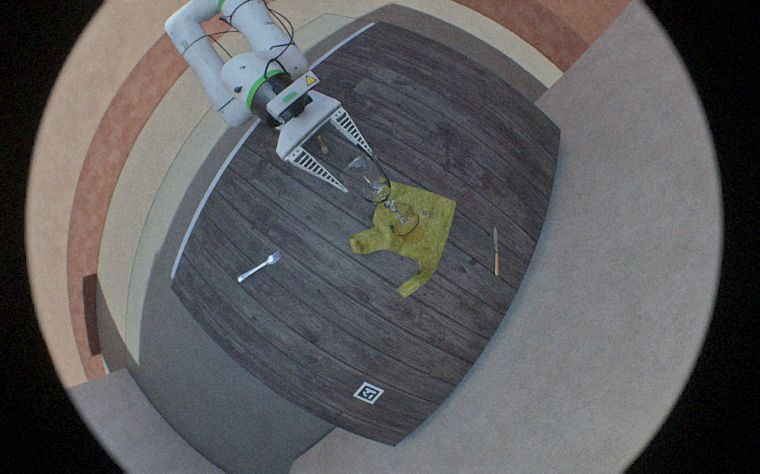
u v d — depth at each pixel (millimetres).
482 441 330
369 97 741
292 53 336
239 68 248
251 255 649
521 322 595
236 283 633
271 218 668
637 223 241
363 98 739
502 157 723
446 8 1931
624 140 326
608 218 383
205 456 888
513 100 775
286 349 608
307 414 1217
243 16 251
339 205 679
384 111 732
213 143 1512
